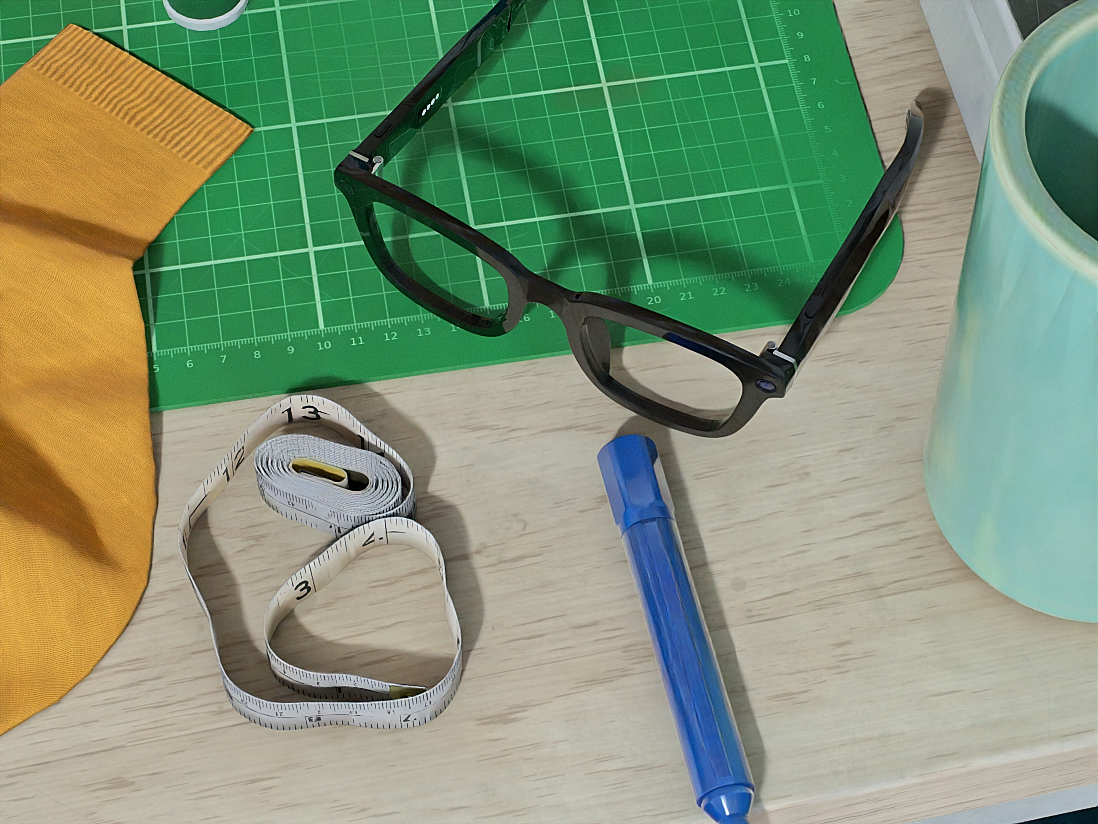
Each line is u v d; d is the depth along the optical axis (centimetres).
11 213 74.1
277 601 66.2
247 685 66.1
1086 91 60.5
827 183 75.3
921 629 67.0
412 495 68.0
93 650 66.3
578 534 68.6
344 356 71.7
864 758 64.8
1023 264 56.1
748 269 73.4
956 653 66.5
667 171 75.5
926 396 71.2
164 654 66.6
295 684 65.5
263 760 64.8
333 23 78.9
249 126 76.3
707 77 77.6
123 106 76.7
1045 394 58.7
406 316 72.5
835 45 78.4
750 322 72.4
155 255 73.8
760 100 77.1
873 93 77.6
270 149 76.1
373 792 64.3
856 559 68.2
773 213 74.6
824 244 74.0
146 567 67.9
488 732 65.3
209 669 66.3
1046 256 55.0
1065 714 65.5
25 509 68.4
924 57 78.4
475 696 65.9
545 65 77.9
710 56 78.1
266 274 73.4
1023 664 66.4
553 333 72.2
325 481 67.9
